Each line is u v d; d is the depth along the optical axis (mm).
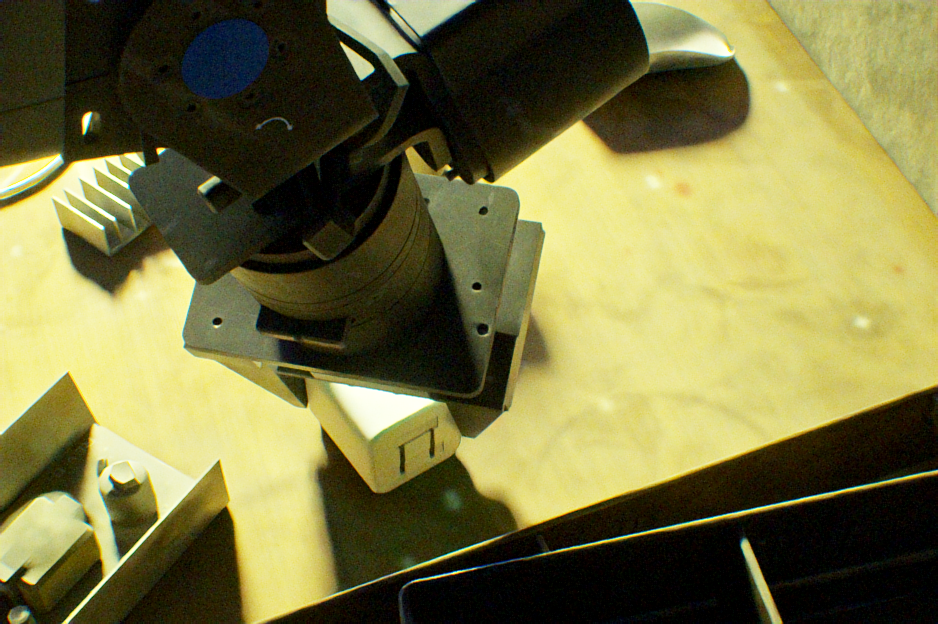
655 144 684
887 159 675
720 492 512
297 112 330
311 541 545
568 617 450
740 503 525
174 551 532
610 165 675
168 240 371
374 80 358
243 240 368
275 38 312
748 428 576
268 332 426
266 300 413
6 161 303
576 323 613
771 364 597
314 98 330
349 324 427
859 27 680
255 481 563
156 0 288
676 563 437
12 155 302
